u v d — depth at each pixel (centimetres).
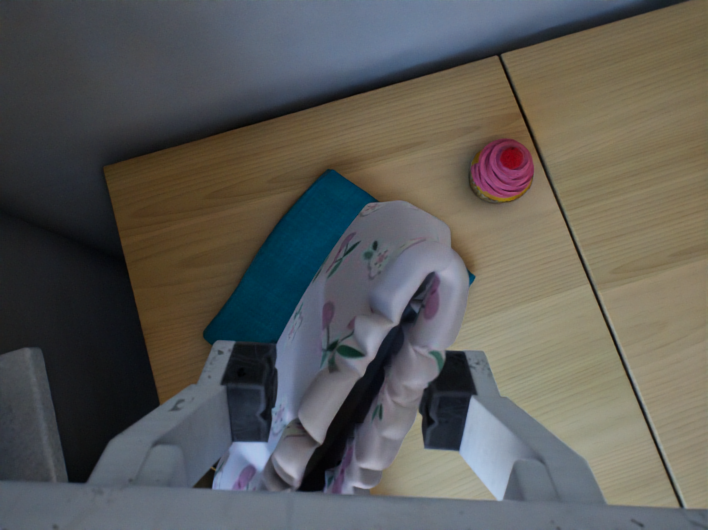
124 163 52.5
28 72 38.8
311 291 15.7
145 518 6.8
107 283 83.5
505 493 9.0
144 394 84.7
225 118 54.8
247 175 52.5
